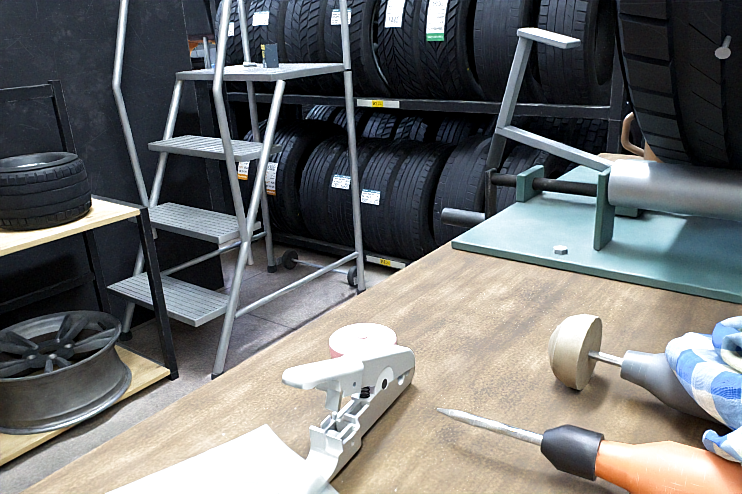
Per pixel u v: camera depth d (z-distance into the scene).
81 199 1.821
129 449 0.369
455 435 0.366
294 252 3.017
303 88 2.853
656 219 0.684
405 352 0.397
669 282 0.532
